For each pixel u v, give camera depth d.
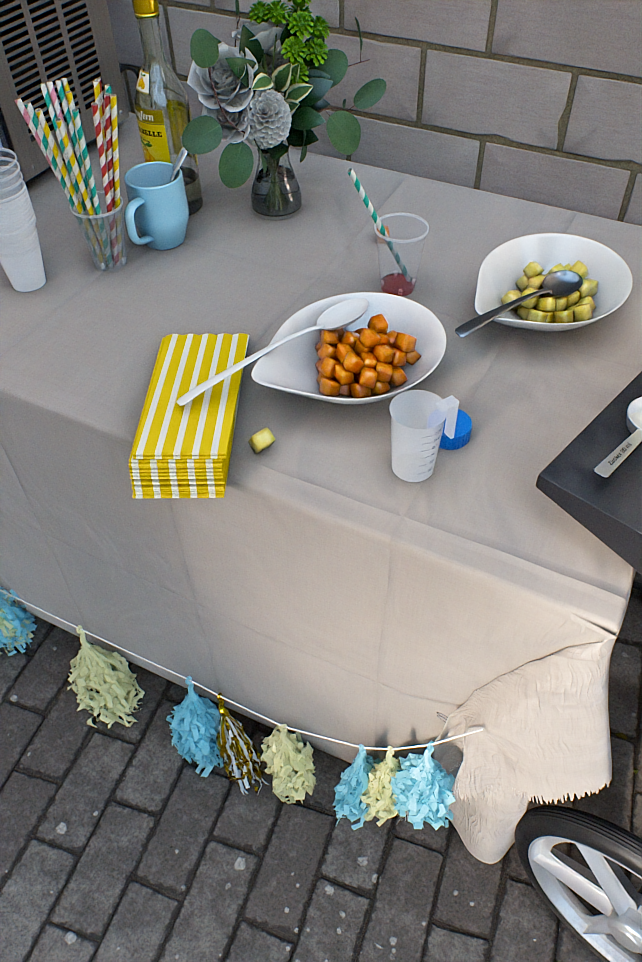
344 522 0.774
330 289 1.044
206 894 1.218
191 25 1.373
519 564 0.734
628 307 1.009
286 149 1.082
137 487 0.790
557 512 0.777
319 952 1.162
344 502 0.789
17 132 1.169
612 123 1.162
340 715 1.131
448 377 0.919
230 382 0.873
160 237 1.090
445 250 1.106
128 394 0.905
